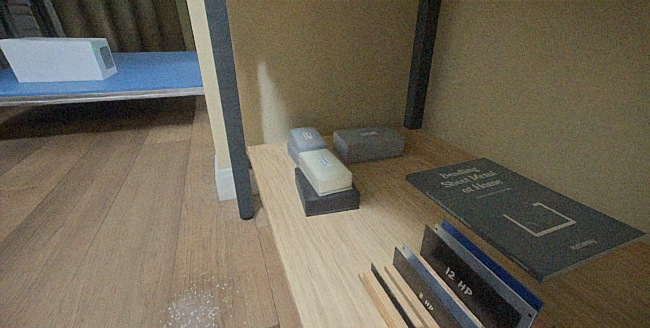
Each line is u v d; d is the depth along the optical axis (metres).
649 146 0.434
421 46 0.746
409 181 0.574
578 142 0.514
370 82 0.890
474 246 0.319
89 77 1.310
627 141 0.455
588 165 0.506
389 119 0.974
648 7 0.416
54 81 1.277
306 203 0.462
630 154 0.454
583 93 0.497
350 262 0.387
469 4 0.680
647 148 0.436
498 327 0.270
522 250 0.392
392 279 0.340
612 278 0.368
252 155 0.685
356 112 0.918
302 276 0.365
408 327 0.287
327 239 0.427
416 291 0.315
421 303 0.306
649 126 0.431
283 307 0.549
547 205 0.487
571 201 0.499
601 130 0.482
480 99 0.691
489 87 0.663
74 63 1.273
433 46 0.755
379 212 0.487
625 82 0.447
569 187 0.539
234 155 0.691
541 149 0.575
